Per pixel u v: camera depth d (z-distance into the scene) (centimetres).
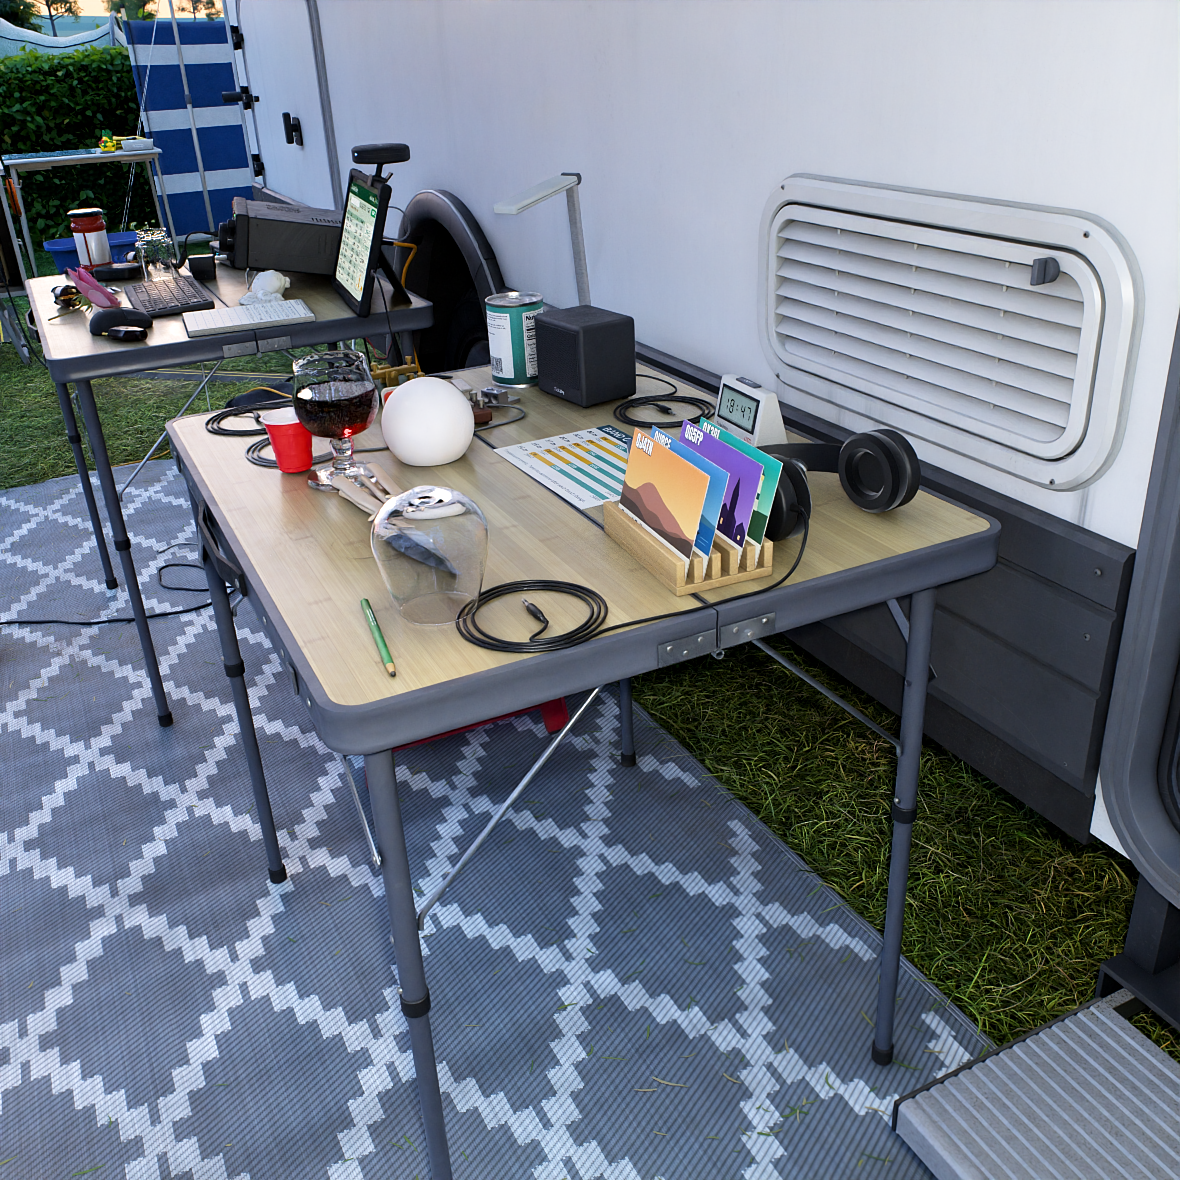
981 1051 135.0
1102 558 98.1
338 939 156.7
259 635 238.6
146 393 412.1
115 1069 138.4
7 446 355.9
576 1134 127.4
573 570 97.6
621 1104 130.6
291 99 313.8
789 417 135.1
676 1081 133.1
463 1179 123.1
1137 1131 98.6
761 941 152.9
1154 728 101.0
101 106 673.1
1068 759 106.7
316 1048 140.1
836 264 121.5
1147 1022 138.4
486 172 204.5
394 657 85.3
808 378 130.3
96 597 258.8
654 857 169.3
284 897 164.8
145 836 179.4
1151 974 111.6
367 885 166.5
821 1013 141.2
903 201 109.9
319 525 109.3
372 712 79.0
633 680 212.8
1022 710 110.6
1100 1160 96.3
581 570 97.5
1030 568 105.8
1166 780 102.6
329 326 189.3
